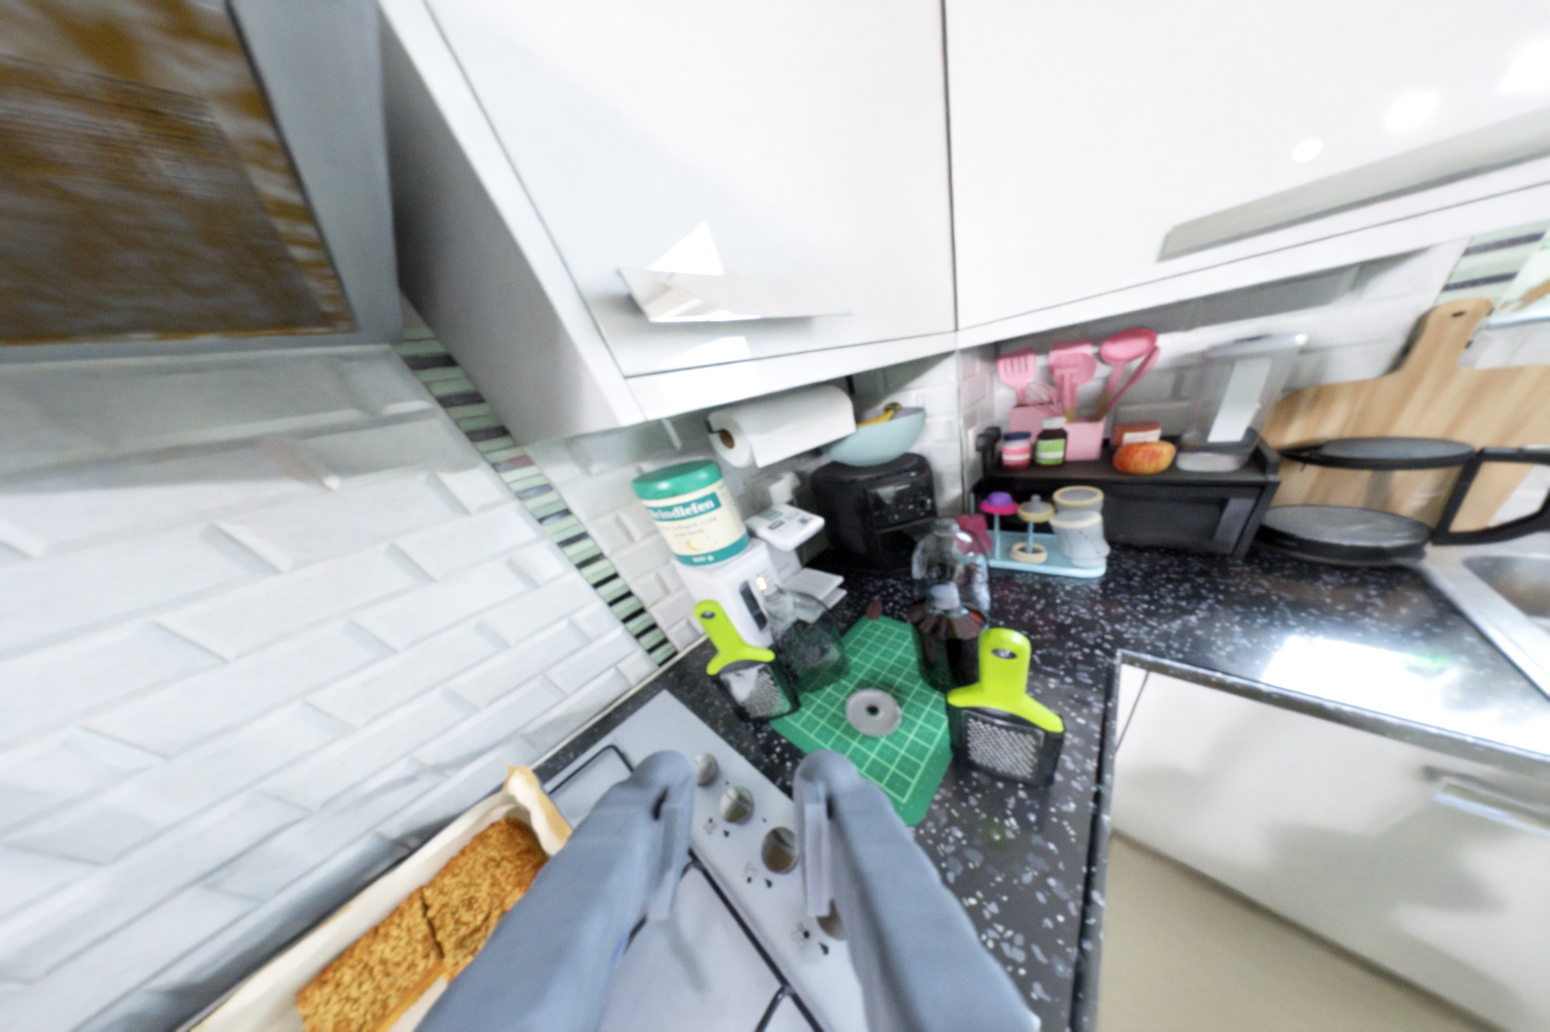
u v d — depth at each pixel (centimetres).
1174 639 48.3
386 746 39.2
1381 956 53.7
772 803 39.2
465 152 15.7
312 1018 27.1
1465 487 46.0
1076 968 25.4
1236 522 57.1
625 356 21.8
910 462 68.6
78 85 9.9
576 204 18.8
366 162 14.2
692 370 25.3
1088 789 34.9
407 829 41.6
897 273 43.5
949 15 41.5
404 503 37.4
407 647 39.4
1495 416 48.7
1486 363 48.6
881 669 53.6
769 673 44.3
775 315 26.0
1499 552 50.3
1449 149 29.0
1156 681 49.6
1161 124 37.4
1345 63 30.5
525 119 16.8
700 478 47.1
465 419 40.1
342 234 18.1
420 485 38.0
